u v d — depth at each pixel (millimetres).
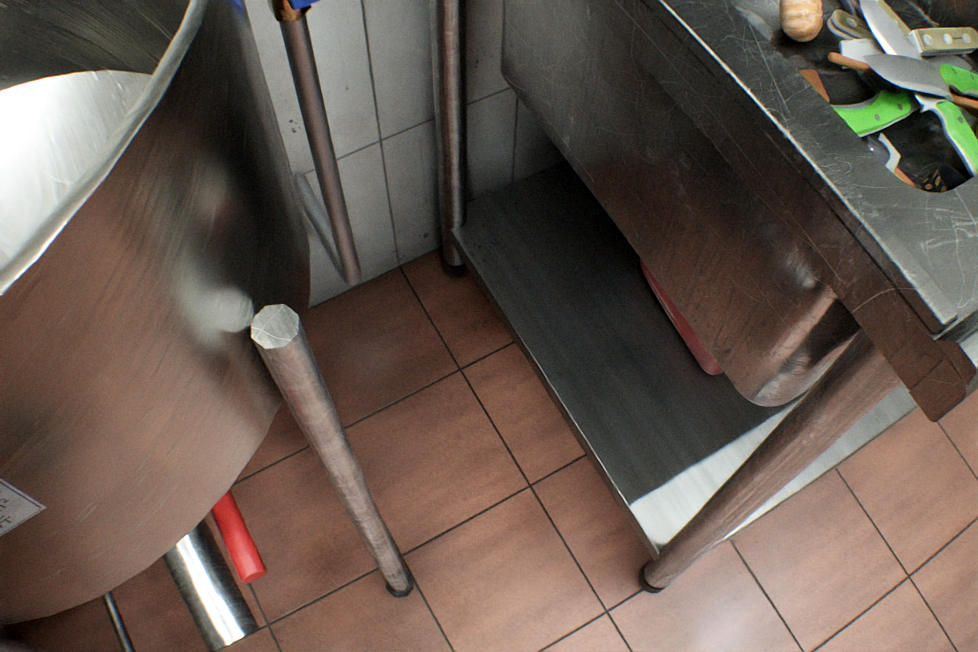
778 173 398
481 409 1180
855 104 715
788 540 1104
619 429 1024
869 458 1161
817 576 1080
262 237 398
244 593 1048
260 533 1087
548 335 1080
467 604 1055
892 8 859
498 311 1112
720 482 996
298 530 1091
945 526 1114
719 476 999
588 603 1060
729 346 616
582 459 1151
